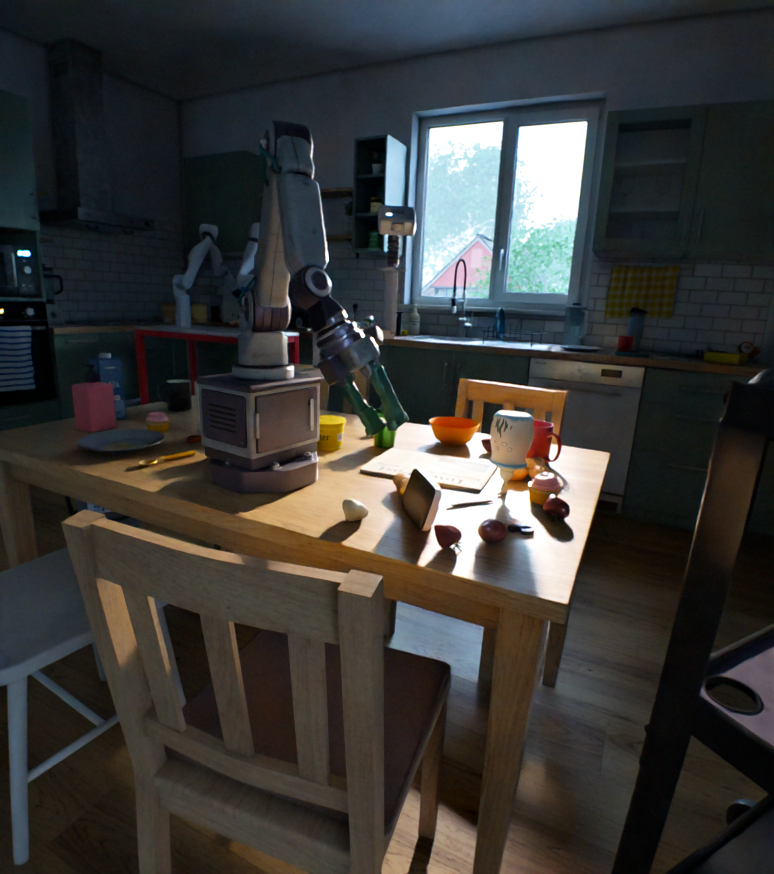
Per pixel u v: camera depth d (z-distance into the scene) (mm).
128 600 627
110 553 598
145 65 3593
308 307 732
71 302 3753
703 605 591
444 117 3491
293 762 762
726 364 2524
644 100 2863
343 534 859
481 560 789
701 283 2939
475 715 1457
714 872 851
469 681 1593
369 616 487
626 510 2900
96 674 1541
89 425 1402
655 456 2711
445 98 3342
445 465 1224
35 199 2836
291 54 3390
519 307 3555
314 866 692
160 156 4223
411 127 3483
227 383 984
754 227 2504
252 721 836
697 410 2575
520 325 3453
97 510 1814
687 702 616
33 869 983
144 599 614
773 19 2521
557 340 3369
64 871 985
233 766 665
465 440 1404
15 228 2824
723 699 1536
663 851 1077
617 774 1272
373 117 3583
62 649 995
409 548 819
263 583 525
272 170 790
